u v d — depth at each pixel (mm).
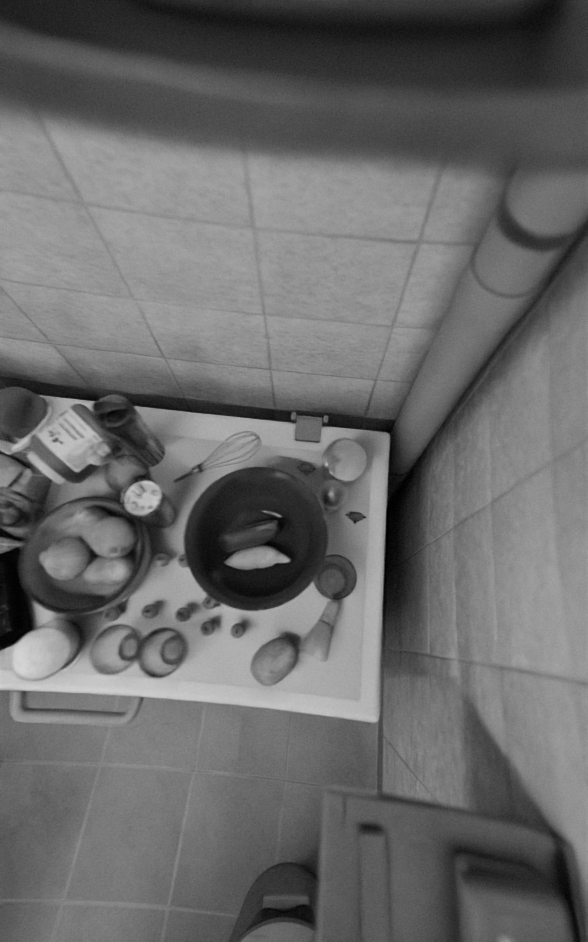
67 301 984
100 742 1694
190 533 937
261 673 906
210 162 664
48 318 1049
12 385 1380
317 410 1303
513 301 676
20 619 984
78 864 1603
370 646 974
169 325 1011
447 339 808
